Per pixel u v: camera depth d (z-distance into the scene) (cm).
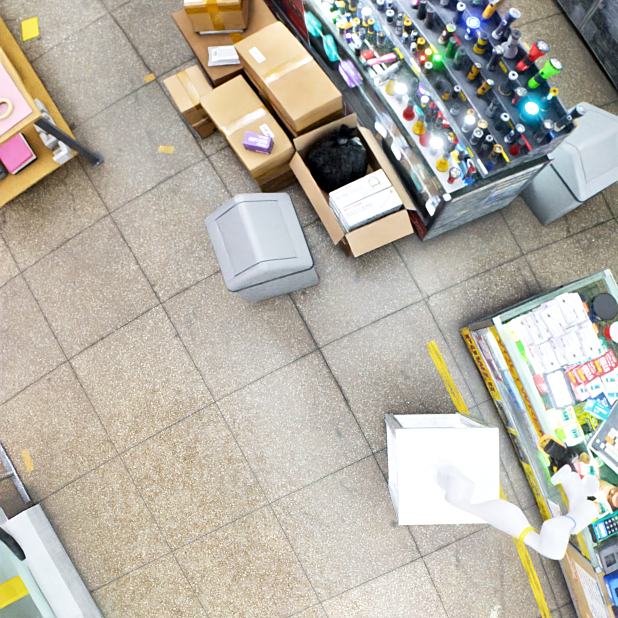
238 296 325.8
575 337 215.5
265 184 285.4
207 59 244.3
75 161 315.4
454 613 355.2
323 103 211.6
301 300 320.8
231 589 374.6
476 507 213.2
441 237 297.0
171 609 384.8
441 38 176.1
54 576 371.1
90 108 303.9
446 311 308.7
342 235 256.8
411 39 185.8
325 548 357.9
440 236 296.9
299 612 371.4
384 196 242.8
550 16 239.9
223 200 310.8
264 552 364.8
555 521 189.2
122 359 346.5
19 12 287.3
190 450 355.2
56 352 351.4
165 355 341.9
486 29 164.3
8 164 294.5
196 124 280.4
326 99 210.7
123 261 329.7
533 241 287.5
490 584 346.6
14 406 365.2
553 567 336.8
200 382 343.2
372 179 241.3
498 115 185.3
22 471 376.2
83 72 296.9
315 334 325.0
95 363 349.7
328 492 348.6
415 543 348.0
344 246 294.4
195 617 383.6
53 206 325.6
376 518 348.0
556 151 210.4
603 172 211.2
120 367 348.0
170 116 299.5
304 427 340.7
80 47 291.7
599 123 197.3
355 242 259.6
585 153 201.7
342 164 238.4
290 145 245.2
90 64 294.6
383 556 353.4
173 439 355.0
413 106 190.5
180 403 348.4
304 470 347.5
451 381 319.1
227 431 348.6
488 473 246.6
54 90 302.7
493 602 349.2
